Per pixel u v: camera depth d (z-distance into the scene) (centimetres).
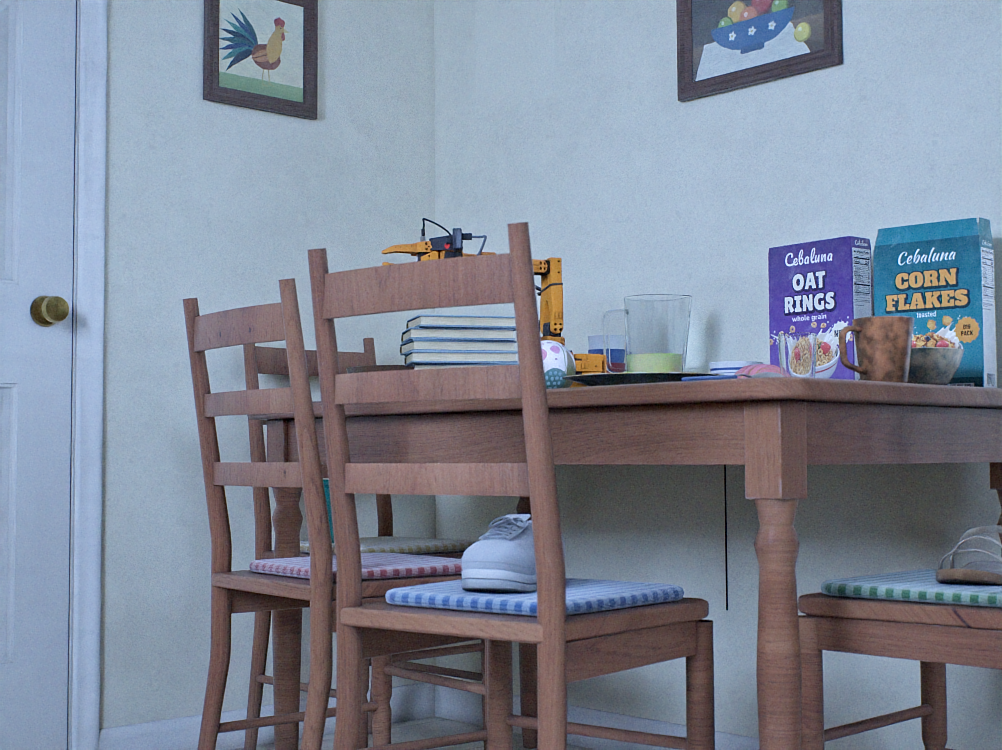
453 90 359.4
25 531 286.4
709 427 196.4
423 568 239.2
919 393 202.3
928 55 259.8
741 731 285.7
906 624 193.1
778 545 186.8
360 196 347.4
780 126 283.8
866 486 266.3
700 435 197.6
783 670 185.9
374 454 252.3
